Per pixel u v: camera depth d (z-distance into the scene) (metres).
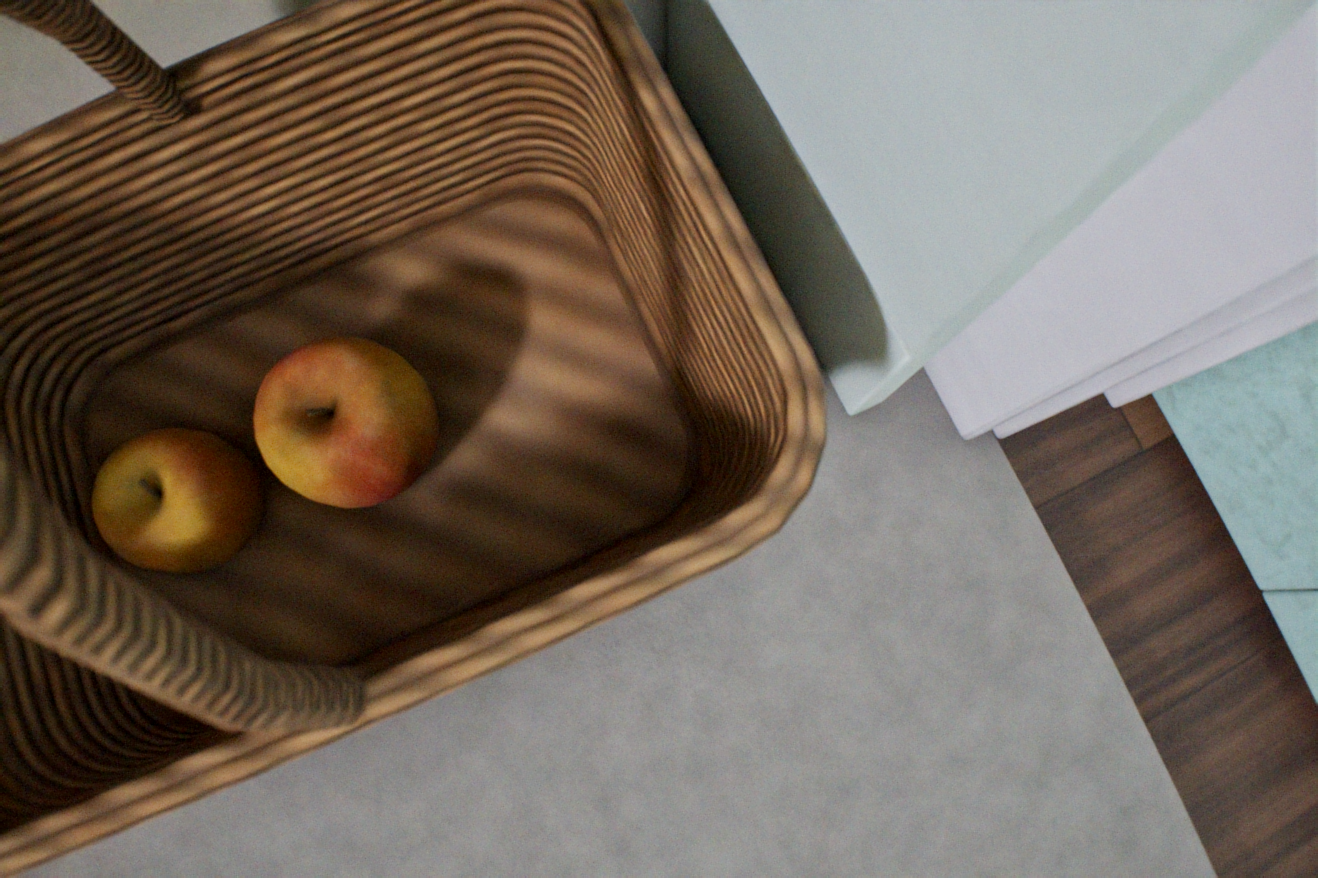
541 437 0.342
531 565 0.328
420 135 0.317
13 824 0.195
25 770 0.240
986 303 0.222
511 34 0.288
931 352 0.267
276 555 0.330
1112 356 0.223
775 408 0.239
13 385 0.311
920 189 0.207
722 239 0.230
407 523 0.333
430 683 0.200
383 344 0.353
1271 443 0.281
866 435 0.347
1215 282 0.174
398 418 0.289
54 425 0.330
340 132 0.297
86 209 0.273
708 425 0.327
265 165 0.294
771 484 0.212
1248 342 0.257
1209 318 0.200
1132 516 0.337
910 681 0.321
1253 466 0.294
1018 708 0.318
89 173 0.261
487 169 0.352
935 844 0.305
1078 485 0.341
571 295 0.358
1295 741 0.312
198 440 0.297
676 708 0.319
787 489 0.211
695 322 0.288
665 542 0.211
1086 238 0.212
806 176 0.279
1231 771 0.309
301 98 0.275
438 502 0.335
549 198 0.369
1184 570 0.331
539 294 0.358
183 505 0.281
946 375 0.333
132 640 0.123
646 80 0.243
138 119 0.249
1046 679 0.321
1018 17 0.143
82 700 0.282
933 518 0.338
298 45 0.253
